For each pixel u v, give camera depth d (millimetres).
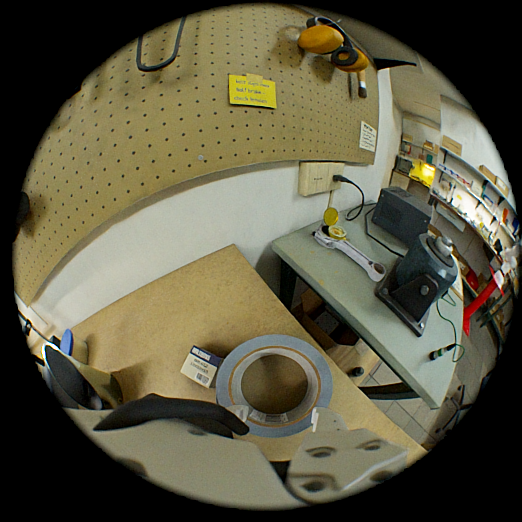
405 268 205
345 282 276
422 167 1707
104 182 98
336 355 534
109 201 118
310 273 300
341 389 112
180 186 201
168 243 244
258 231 361
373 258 320
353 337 431
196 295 224
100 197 104
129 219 172
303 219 431
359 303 237
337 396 106
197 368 125
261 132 192
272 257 453
